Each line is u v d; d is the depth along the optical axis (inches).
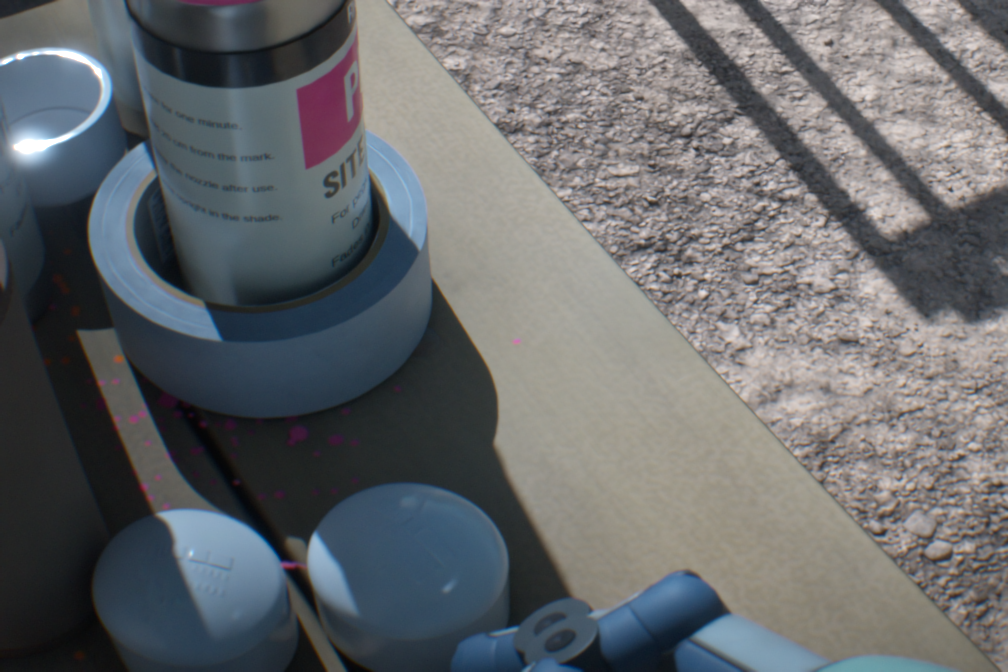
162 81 18.72
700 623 12.31
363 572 17.99
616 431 21.86
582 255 24.20
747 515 21.00
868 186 67.71
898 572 20.49
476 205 24.75
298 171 19.73
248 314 20.53
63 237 23.40
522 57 71.82
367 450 21.22
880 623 19.88
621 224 65.03
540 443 21.60
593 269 24.01
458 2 74.16
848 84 72.25
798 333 61.61
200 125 18.96
